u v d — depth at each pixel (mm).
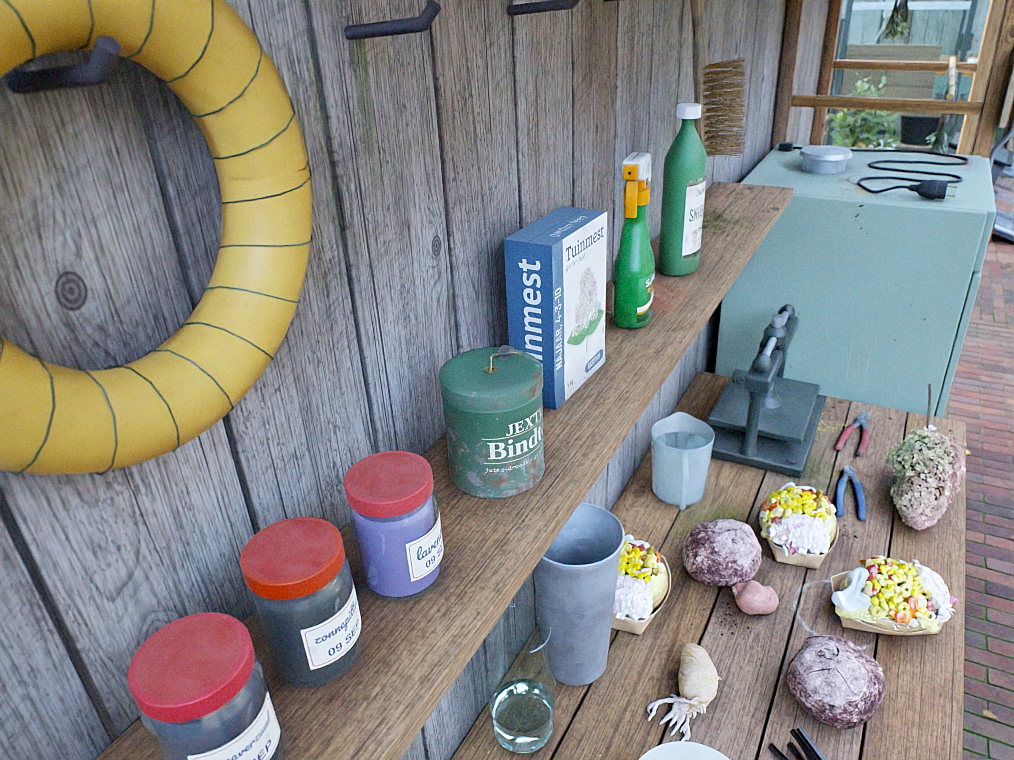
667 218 1112
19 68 356
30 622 417
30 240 377
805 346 1760
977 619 2227
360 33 540
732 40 1545
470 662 976
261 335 437
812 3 2346
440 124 680
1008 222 5207
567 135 922
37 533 411
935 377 1646
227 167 422
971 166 1776
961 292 1543
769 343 1477
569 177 952
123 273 427
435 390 762
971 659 2101
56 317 397
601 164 1039
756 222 1370
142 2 331
